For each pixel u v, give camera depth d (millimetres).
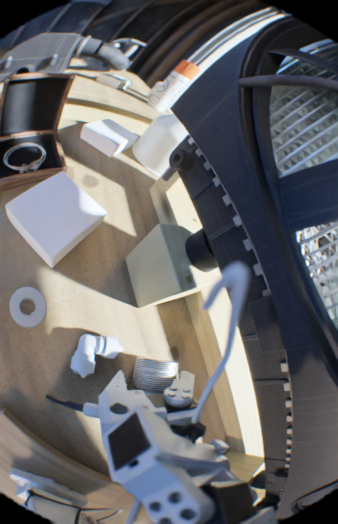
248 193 80
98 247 216
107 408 79
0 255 136
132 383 157
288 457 66
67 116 304
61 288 171
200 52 446
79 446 101
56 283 169
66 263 184
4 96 77
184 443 54
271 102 88
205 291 242
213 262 161
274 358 107
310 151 84
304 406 54
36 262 162
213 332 225
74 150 246
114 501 59
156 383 143
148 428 52
